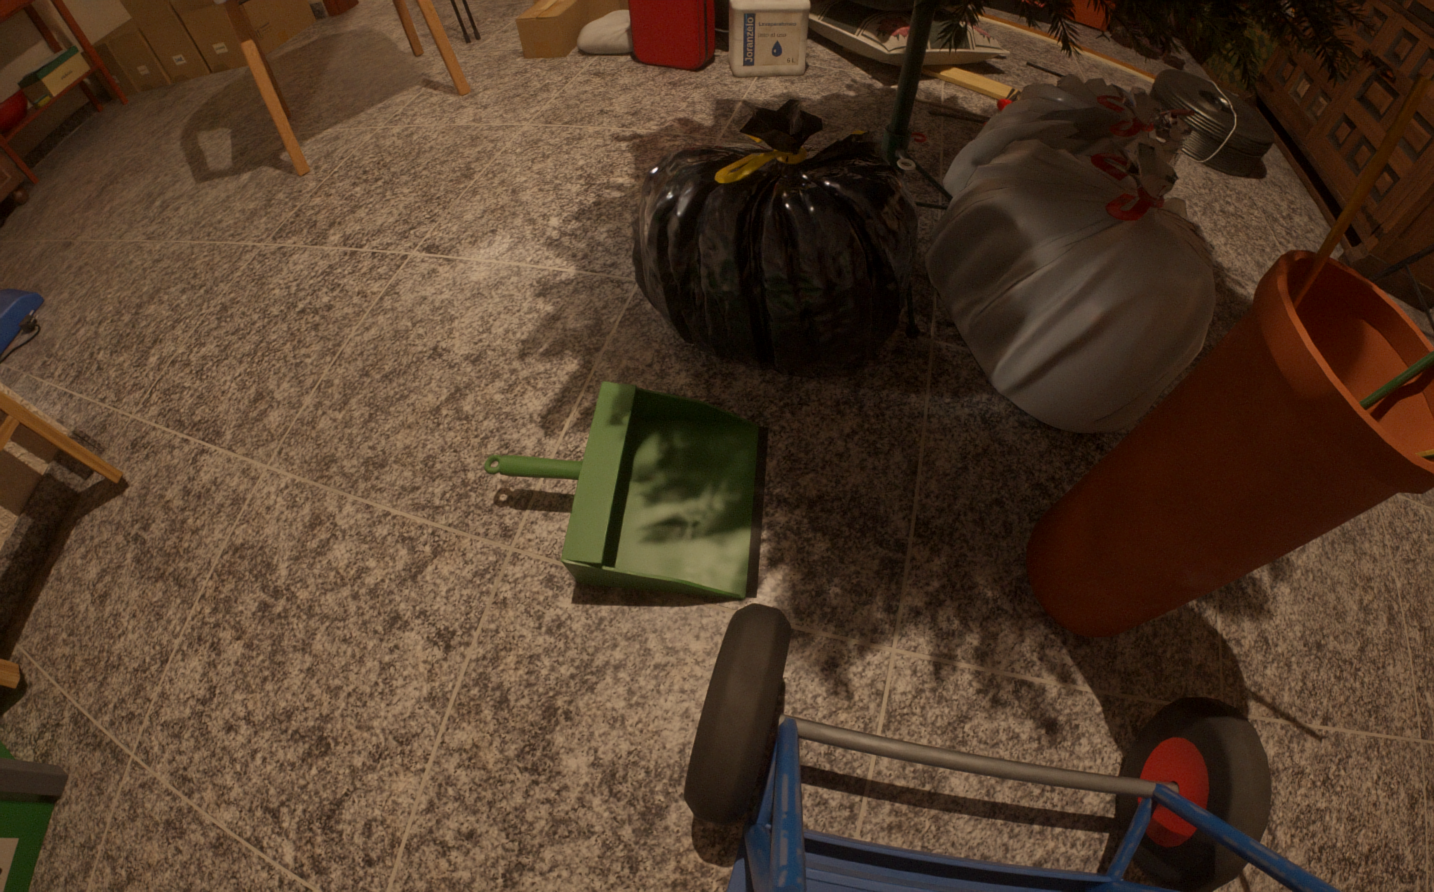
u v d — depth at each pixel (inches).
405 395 29.85
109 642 22.33
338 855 18.99
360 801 20.17
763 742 15.50
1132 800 19.15
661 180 24.17
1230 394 12.66
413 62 53.39
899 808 20.78
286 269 35.77
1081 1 60.53
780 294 24.18
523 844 19.91
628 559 25.41
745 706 15.48
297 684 22.30
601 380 30.17
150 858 17.57
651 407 27.98
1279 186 45.80
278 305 33.90
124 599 23.56
